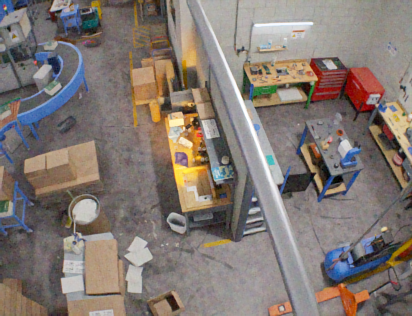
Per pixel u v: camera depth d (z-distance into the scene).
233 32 5.668
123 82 7.409
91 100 7.059
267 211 0.525
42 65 7.173
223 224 5.356
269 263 4.955
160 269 4.876
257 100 6.745
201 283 4.758
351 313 4.225
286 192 5.635
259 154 0.586
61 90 5.986
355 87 6.434
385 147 6.021
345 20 5.831
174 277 4.806
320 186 5.546
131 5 9.796
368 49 6.496
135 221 5.355
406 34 5.131
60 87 6.021
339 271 4.321
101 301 3.772
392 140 6.216
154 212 5.464
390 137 5.598
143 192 5.689
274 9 5.404
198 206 4.527
